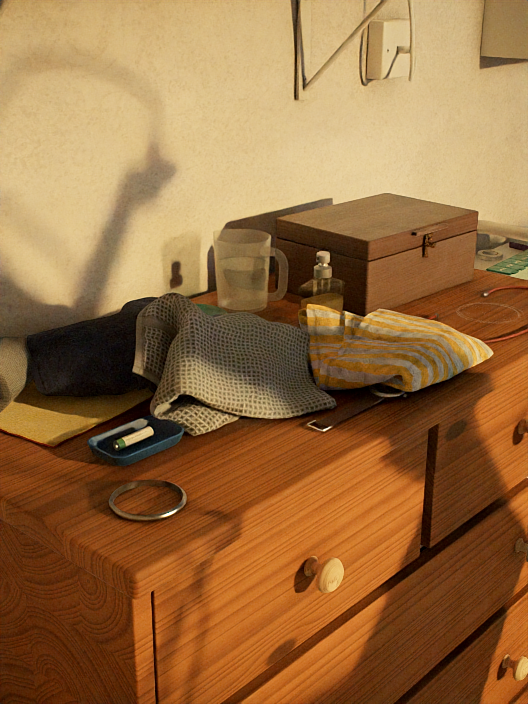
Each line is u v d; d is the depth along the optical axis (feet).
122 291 4.209
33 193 3.747
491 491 3.996
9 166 3.639
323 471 2.932
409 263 4.296
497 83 6.097
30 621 2.928
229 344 3.312
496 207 6.483
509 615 4.475
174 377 3.094
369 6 4.975
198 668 2.805
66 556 2.605
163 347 3.282
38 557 2.790
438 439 3.545
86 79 3.799
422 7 5.314
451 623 4.024
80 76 3.775
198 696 2.838
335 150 5.061
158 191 4.220
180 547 2.538
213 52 4.258
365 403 3.336
